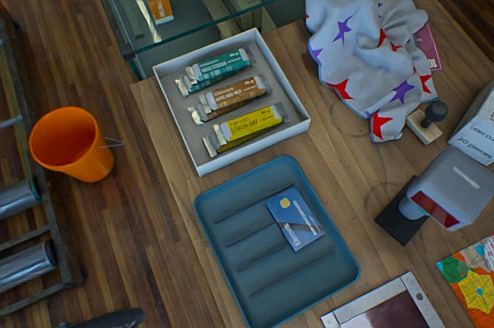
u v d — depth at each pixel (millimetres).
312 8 631
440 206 381
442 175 386
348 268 531
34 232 1471
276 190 573
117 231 1526
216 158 603
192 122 630
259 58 678
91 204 1573
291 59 680
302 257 540
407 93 633
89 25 1950
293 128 587
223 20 662
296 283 526
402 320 505
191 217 571
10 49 1719
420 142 610
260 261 539
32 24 1962
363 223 561
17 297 1436
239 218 564
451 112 630
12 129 1721
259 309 514
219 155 605
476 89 646
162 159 609
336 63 654
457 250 543
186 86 643
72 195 1590
